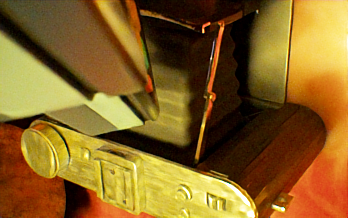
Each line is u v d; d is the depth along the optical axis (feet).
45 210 1.111
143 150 0.693
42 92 0.221
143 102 0.445
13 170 1.084
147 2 0.619
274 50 0.748
